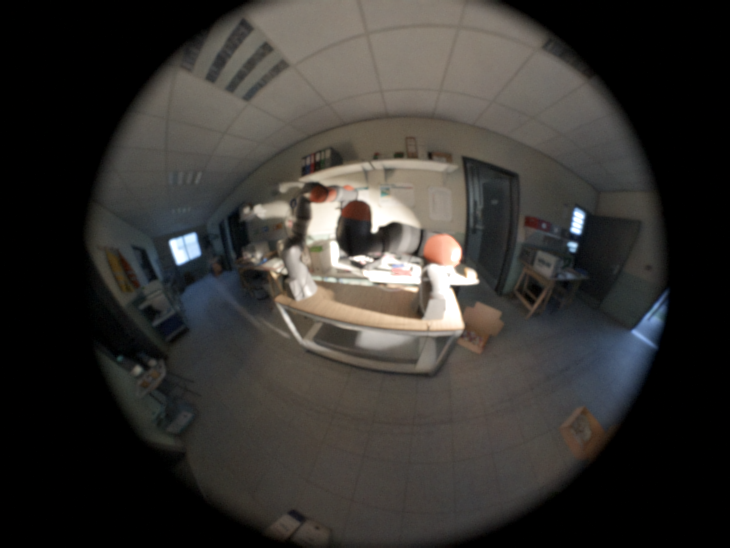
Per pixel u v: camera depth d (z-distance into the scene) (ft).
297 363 3.240
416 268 4.132
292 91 1.125
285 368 2.918
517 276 4.811
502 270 5.860
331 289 3.398
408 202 5.008
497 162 3.065
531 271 3.957
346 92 1.726
